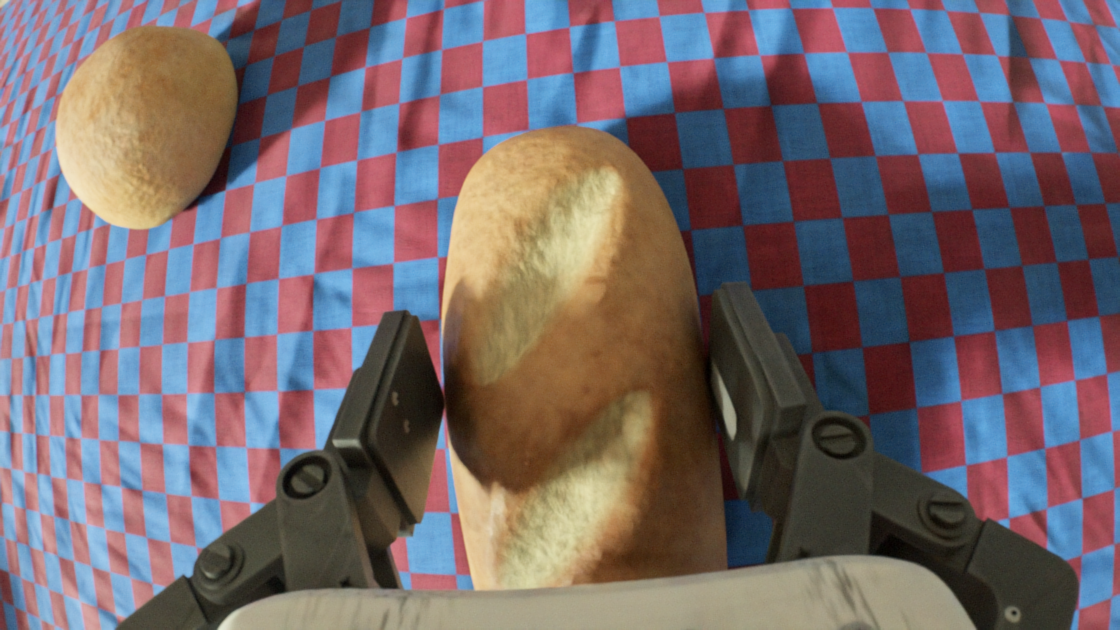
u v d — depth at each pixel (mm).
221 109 173
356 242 175
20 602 175
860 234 154
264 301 176
